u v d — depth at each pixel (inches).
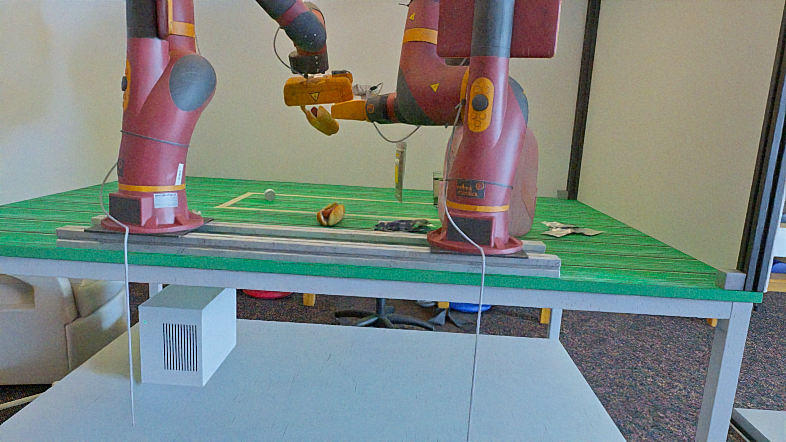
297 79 60.35
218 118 92.41
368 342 90.20
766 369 109.87
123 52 84.10
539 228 64.49
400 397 73.01
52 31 67.32
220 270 44.43
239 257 44.24
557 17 41.81
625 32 74.60
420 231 58.96
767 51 44.20
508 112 43.79
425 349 88.70
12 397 84.28
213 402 69.15
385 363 82.85
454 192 44.40
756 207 42.05
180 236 43.72
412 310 132.64
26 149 64.01
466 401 72.91
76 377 73.42
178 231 44.69
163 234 43.44
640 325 130.97
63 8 69.14
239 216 61.67
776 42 43.16
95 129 77.86
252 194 78.22
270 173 93.96
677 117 58.61
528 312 135.77
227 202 70.33
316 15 53.56
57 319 83.51
